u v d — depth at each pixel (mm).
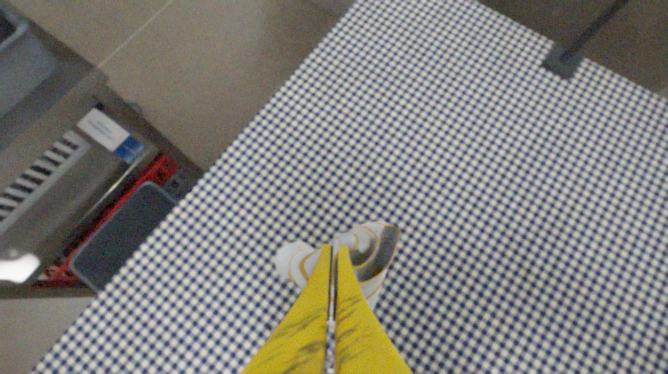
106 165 916
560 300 515
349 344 89
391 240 361
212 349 494
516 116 609
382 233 347
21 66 598
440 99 619
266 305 512
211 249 537
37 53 607
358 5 684
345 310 101
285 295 517
